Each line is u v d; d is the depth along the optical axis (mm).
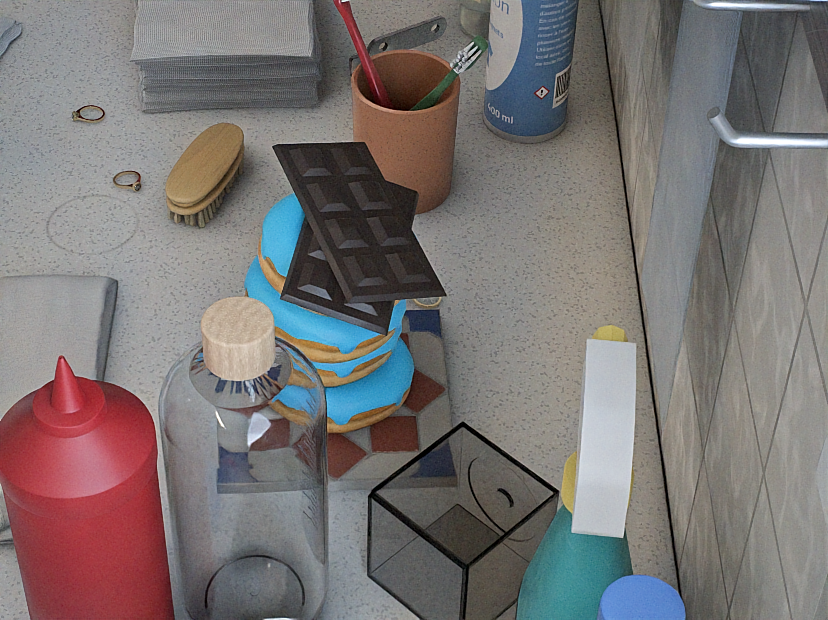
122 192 1281
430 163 1241
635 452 1109
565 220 1271
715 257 941
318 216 1009
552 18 1258
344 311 971
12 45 1411
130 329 1177
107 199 1275
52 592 888
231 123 1344
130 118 1345
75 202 1271
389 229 1015
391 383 1091
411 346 1160
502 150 1329
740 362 870
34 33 1424
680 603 669
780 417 780
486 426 1121
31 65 1392
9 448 844
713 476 935
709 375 952
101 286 1179
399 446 1094
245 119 1348
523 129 1327
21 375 1127
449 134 1238
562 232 1262
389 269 996
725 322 910
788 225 772
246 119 1348
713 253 947
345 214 1018
